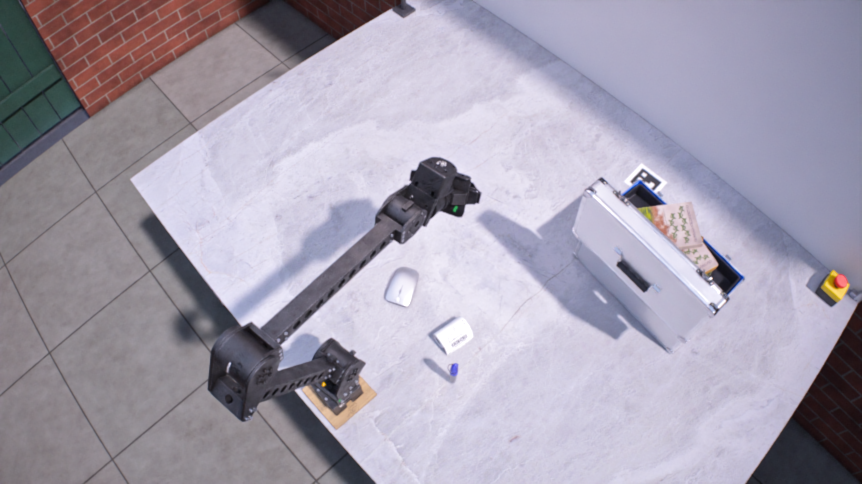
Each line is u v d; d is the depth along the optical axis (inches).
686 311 46.59
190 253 62.68
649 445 52.79
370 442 53.29
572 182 66.98
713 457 51.96
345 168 67.92
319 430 88.41
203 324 96.58
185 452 86.22
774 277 61.08
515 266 61.92
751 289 60.42
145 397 90.29
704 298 43.72
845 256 58.29
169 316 97.20
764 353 56.87
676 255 45.45
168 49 123.53
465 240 63.40
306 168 67.95
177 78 123.98
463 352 57.48
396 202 43.39
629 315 59.19
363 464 52.31
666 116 68.42
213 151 69.31
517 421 54.19
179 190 66.65
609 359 56.98
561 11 70.68
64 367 92.27
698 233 50.66
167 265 101.87
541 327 58.67
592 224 51.24
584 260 61.00
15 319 96.31
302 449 86.96
